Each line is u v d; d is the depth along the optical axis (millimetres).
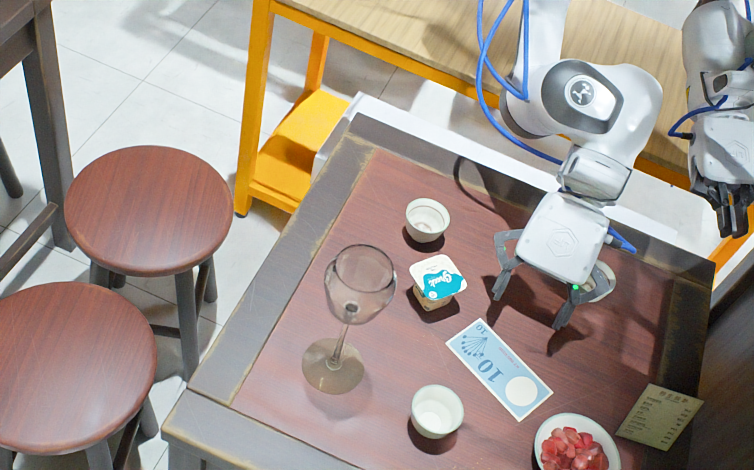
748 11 1328
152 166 1561
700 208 2444
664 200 2435
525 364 1118
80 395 1263
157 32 2453
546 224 1093
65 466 1636
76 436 1223
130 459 1670
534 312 1175
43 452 1210
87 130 2171
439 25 1584
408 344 1102
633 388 1129
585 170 1036
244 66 2436
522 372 1109
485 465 1018
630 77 1087
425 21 1583
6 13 1335
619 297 1222
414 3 1611
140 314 1369
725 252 2054
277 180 1996
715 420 1331
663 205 2421
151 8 2512
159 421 1729
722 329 1470
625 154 1086
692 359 1178
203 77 2375
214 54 2442
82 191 1495
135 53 2381
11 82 2222
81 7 2455
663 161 1476
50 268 1900
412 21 1575
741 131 1193
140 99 2275
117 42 2394
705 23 1237
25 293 1349
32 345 1297
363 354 1080
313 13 1547
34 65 1493
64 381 1271
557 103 1054
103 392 1273
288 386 1031
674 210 2417
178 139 2214
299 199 1974
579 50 1622
